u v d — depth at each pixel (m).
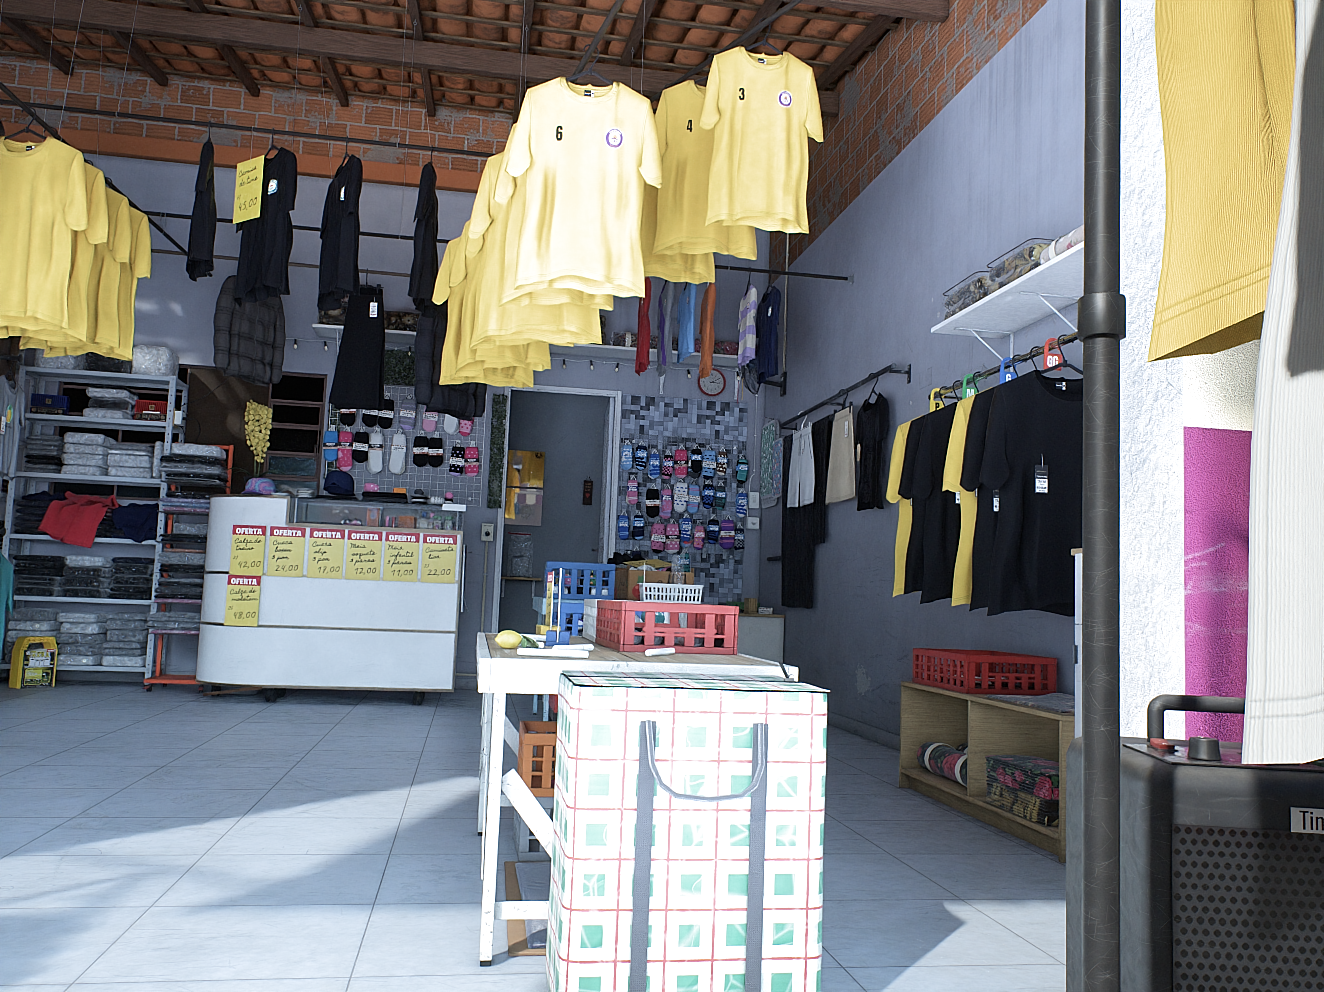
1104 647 0.760
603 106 3.521
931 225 5.168
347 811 3.295
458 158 7.811
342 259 5.052
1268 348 0.416
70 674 7.075
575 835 1.660
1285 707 0.396
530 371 4.994
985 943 2.242
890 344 5.606
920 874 2.798
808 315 7.071
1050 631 3.905
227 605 6.180
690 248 4.319
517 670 1.979
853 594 5.944
